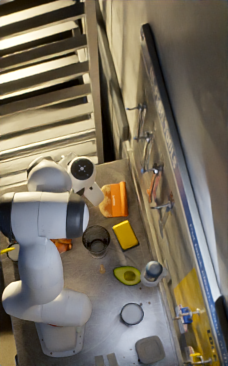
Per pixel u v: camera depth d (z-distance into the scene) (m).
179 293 1.242
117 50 1.526
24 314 1.317
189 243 0.984
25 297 1.244
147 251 1.647
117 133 2.060
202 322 1.025
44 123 1.706
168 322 1.532
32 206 1.066
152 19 0.953
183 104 0.856
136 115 1.320
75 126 1.811
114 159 2.475
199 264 0.932
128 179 1.699
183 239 1.038
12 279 1.729
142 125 1.253
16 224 1.084
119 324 1.628
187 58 0.769
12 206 1.080
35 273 1.101
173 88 0.904
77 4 1.203
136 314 1.499
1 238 1.762
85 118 2.308
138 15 1.081
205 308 0.965
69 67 1.450
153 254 1.572
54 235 1.087
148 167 1.306
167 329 1.594
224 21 0.580
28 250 1.093
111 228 1.675
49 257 1.085
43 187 1.117
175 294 1.313
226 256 0.791
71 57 2.104
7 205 1.081
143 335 1.606
